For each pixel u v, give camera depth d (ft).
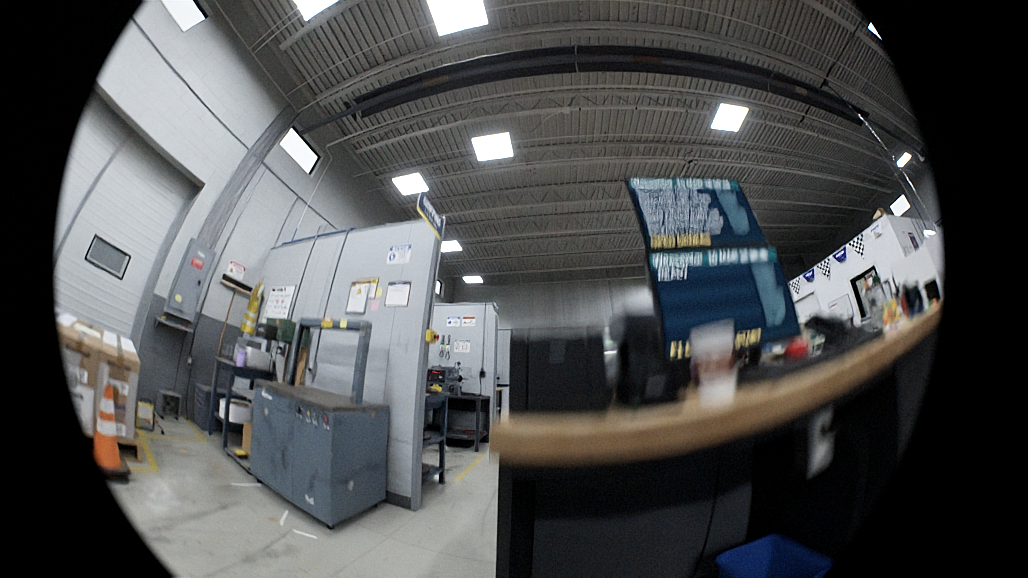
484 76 8.605
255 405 3.831
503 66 7.884
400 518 3.677
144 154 3.131
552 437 0.879
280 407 3.726
